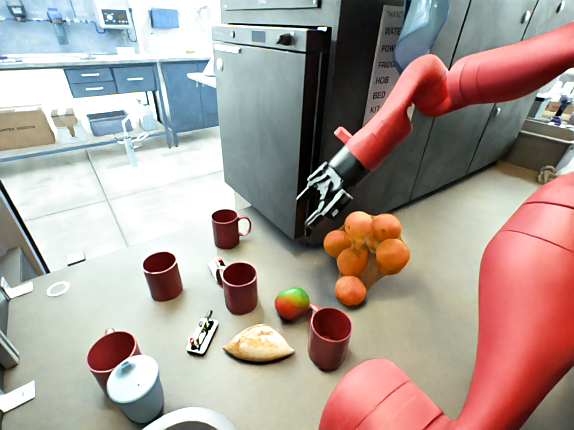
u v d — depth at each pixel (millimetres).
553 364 194
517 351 199
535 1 938
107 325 666
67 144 2727
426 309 730
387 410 225
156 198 2350
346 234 804
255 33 689
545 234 213
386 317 708
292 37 596
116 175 2674
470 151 1197
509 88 362
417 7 522
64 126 2683
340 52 584
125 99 3612
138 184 2540
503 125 1278
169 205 2268
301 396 551
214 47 870
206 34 3465
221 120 983
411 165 965
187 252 885
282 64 647
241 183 1008
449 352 634
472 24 797
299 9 617
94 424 503
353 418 230
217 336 652
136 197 2355
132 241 1891
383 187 925
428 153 993
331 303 739
